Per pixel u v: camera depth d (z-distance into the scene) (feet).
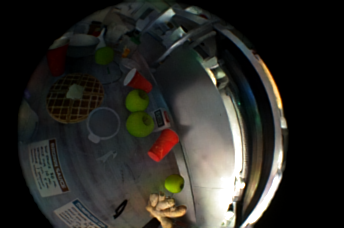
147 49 1.121
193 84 0.757
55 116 0.281
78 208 0.242
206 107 0.741
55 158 0.259
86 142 0.464
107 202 0.420
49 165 0.208
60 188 0.215
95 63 0.575
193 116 0.890
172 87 0.969
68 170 0.313
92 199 0.355
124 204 0.490
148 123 0.651
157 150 0.735
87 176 0.400
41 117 0.197
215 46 0.613
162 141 0.795
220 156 0.725
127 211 0.487
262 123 0.448
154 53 1.064
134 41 0.651
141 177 0.709
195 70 0.667
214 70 4.500
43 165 0.167
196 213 1.102
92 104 0.511
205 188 0.923
